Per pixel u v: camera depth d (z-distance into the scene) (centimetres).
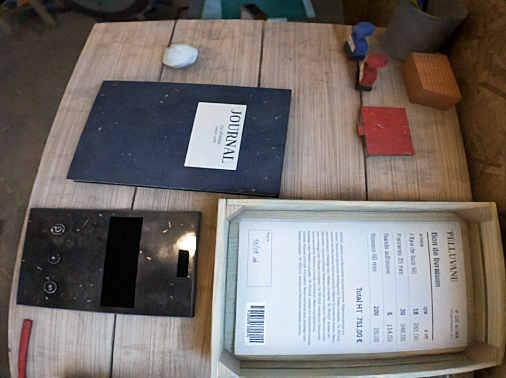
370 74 43.0
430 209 37.2
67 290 36.5
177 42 49.9
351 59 48.0
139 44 49.8
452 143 43.9
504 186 36.0
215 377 29.4
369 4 88.5
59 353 35.1
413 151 42.0
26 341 34.9
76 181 42.0
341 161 43.0
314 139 44.1
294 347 34.4
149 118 42.9
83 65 48.6
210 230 40.1
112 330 36.3
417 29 40.7
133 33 50.7
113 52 49.4
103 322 36.5
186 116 43.0
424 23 39.1
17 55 142.1
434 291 36.3
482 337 33.3
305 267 37.4
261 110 43.2
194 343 35.8
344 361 34.0
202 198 41.5
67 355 35.0
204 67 48.1
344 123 44.9
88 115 45.5
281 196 41.5
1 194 118.6
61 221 39.3
